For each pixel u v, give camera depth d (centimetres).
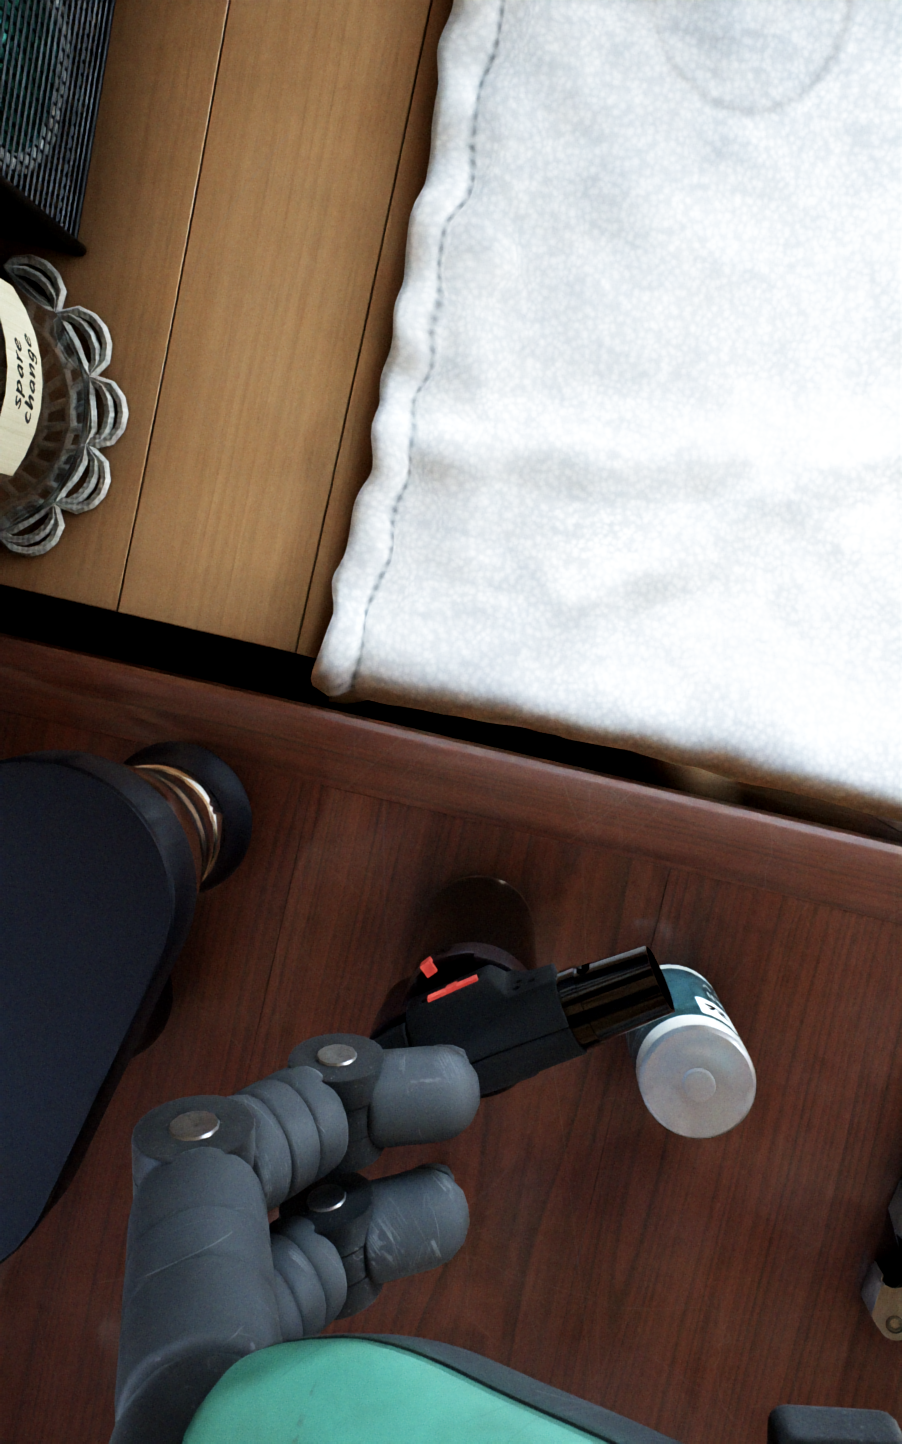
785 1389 41.1
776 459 41.9
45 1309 42.6
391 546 43.0
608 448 42.2
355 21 42.5
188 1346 16.8
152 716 40.8
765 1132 40.5
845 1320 40.7
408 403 42.4
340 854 40.7
